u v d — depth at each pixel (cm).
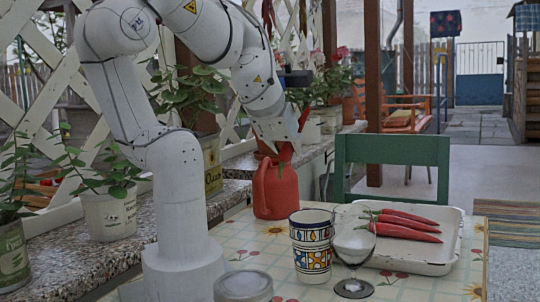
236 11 73.2
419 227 97.1
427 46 980.9
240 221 111.0
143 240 91.3
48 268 79.3
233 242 97.9
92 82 69.4
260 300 49.6
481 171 431.5
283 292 75.1
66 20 514.5
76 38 65.5
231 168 153.2
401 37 1600.5
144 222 102.3
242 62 74.1
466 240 92.2
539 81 537.0
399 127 443.6
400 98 757.4
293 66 226.8
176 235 66.5
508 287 210.8
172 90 112.6
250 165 156.3
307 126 188.9
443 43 965.8
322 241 75.0
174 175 64.8
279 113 81.0
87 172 111.0
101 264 80.5
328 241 75.5
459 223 93.0
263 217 110.9
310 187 235.7
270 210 109.1
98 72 68.7
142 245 89.8
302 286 76.8
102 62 63.8
